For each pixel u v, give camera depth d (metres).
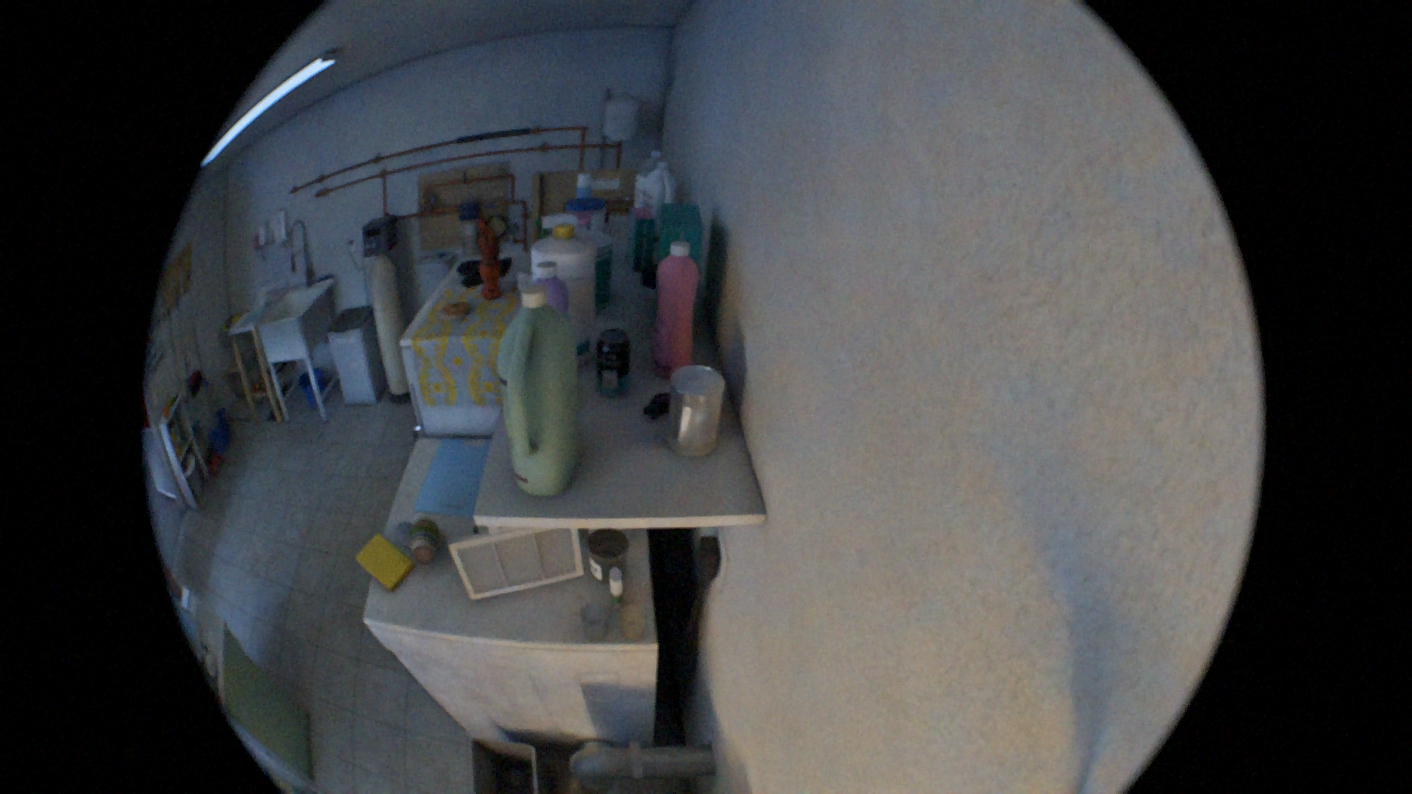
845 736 0.396
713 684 1.079
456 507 1.217
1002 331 0.236
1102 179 0.132
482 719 1.272
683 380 0.737
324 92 1.575
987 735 0.203
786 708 0.572
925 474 0.320
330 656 1.517
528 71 2.228
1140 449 0.134
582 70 2.299
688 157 1.485
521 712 1.218
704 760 1.038
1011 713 0.189
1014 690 0.194
